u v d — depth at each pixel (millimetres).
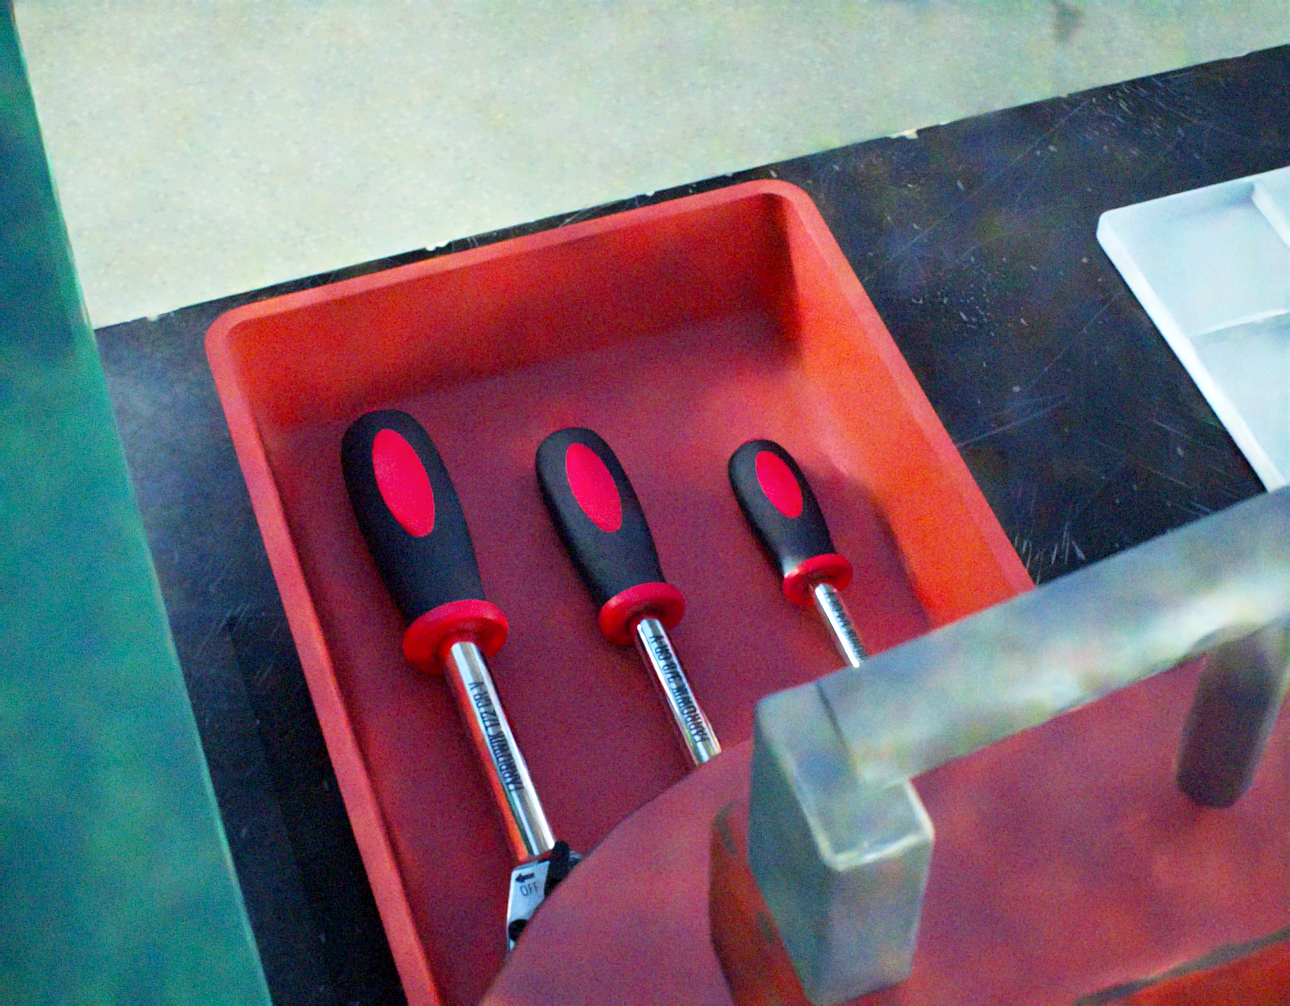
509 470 792
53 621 420
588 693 732
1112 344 835
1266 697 257
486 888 686
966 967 268
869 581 760
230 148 2180
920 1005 265
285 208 2125
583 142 2181
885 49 2269
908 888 246
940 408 815
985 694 235
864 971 259
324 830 704
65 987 371
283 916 684
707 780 437
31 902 381
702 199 799
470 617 712
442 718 726
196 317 847
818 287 790
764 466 764
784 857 255
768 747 249
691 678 713
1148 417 812
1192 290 849
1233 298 846
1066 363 829
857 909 246
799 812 243
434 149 2176
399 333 789
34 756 400
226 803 710
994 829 280
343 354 787
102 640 417
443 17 2307
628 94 2226
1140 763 286
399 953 609
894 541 767
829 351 792
